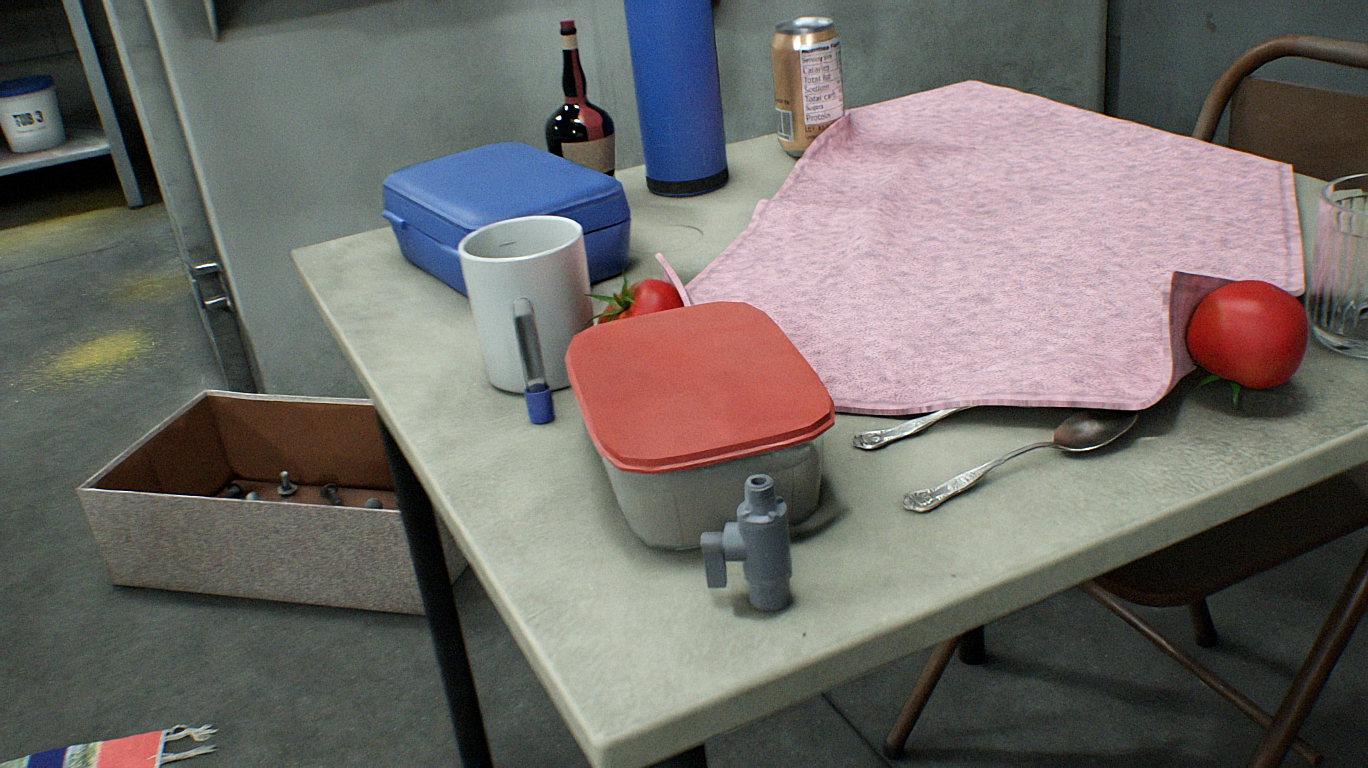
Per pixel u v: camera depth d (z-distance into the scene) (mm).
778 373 681
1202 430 699
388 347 924
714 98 1138
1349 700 1532
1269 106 1300
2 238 3875
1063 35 2879
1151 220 972
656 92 1121
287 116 2215
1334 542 1813
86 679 1841
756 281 948
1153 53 2714
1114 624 1705
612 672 569
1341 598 1109
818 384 661
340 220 2319
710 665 566
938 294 893
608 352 728
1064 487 663
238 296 2289
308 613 1930
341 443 2215
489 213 938
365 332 954
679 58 1105
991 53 2811
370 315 984
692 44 1104
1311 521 1095
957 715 1582
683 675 561
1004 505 654
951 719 1576
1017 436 715
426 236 1006
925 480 684
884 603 592
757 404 651
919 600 591
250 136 2200
